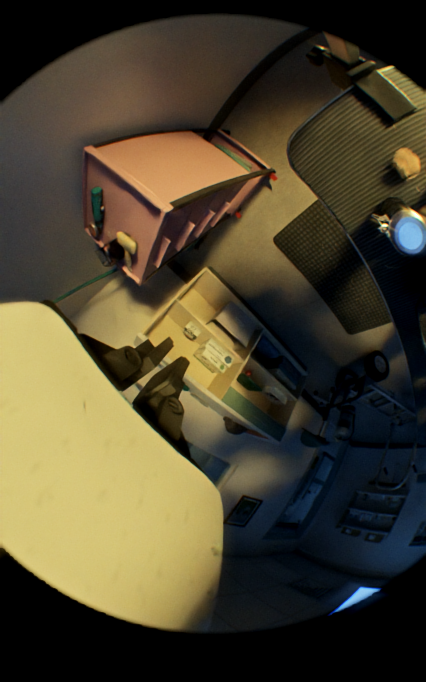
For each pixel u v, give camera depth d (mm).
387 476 1611
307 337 1640
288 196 901
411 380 307
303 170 198
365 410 1865
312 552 1286
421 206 121
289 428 2045
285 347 1862
